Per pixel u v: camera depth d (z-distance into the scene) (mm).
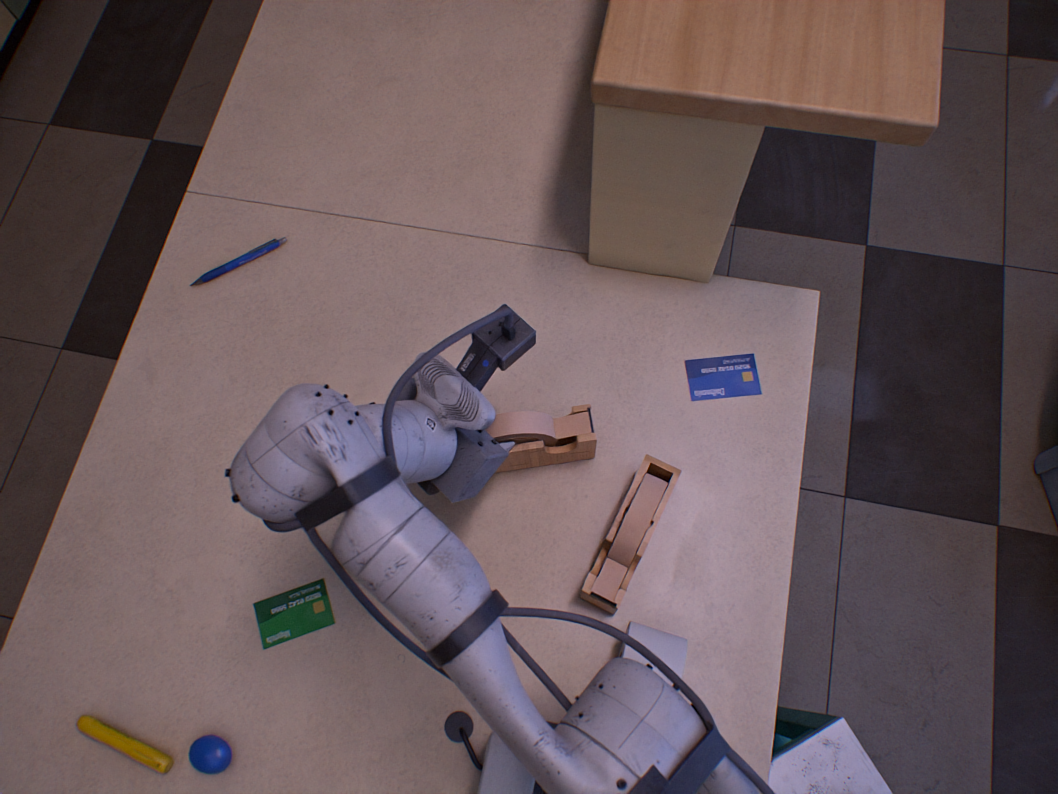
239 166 1104
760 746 817
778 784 947
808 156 1904
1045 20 1991
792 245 1828
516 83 1119
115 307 1893
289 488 537
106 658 891
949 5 2026
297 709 859
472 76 1129
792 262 1814
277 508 544
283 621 891
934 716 1483
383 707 854
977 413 1668
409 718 849
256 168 1101
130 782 846
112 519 945
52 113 2104
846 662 1524
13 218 1999
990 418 1663
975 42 1982
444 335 996
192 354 1011
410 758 836
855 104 668
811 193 1870
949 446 1649
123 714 870
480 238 1040
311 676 870
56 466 1767
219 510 940
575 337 984
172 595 910
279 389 987
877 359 1723
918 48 683
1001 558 1568
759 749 816
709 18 709
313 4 1194
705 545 889
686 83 687
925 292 1767
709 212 850
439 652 525
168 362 1010
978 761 1453
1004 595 1545
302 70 1153
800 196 1869
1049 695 1481
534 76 1121
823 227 1838
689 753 518
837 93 673
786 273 1805
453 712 847
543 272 1017
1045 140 1876
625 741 511
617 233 930
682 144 755
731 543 888
